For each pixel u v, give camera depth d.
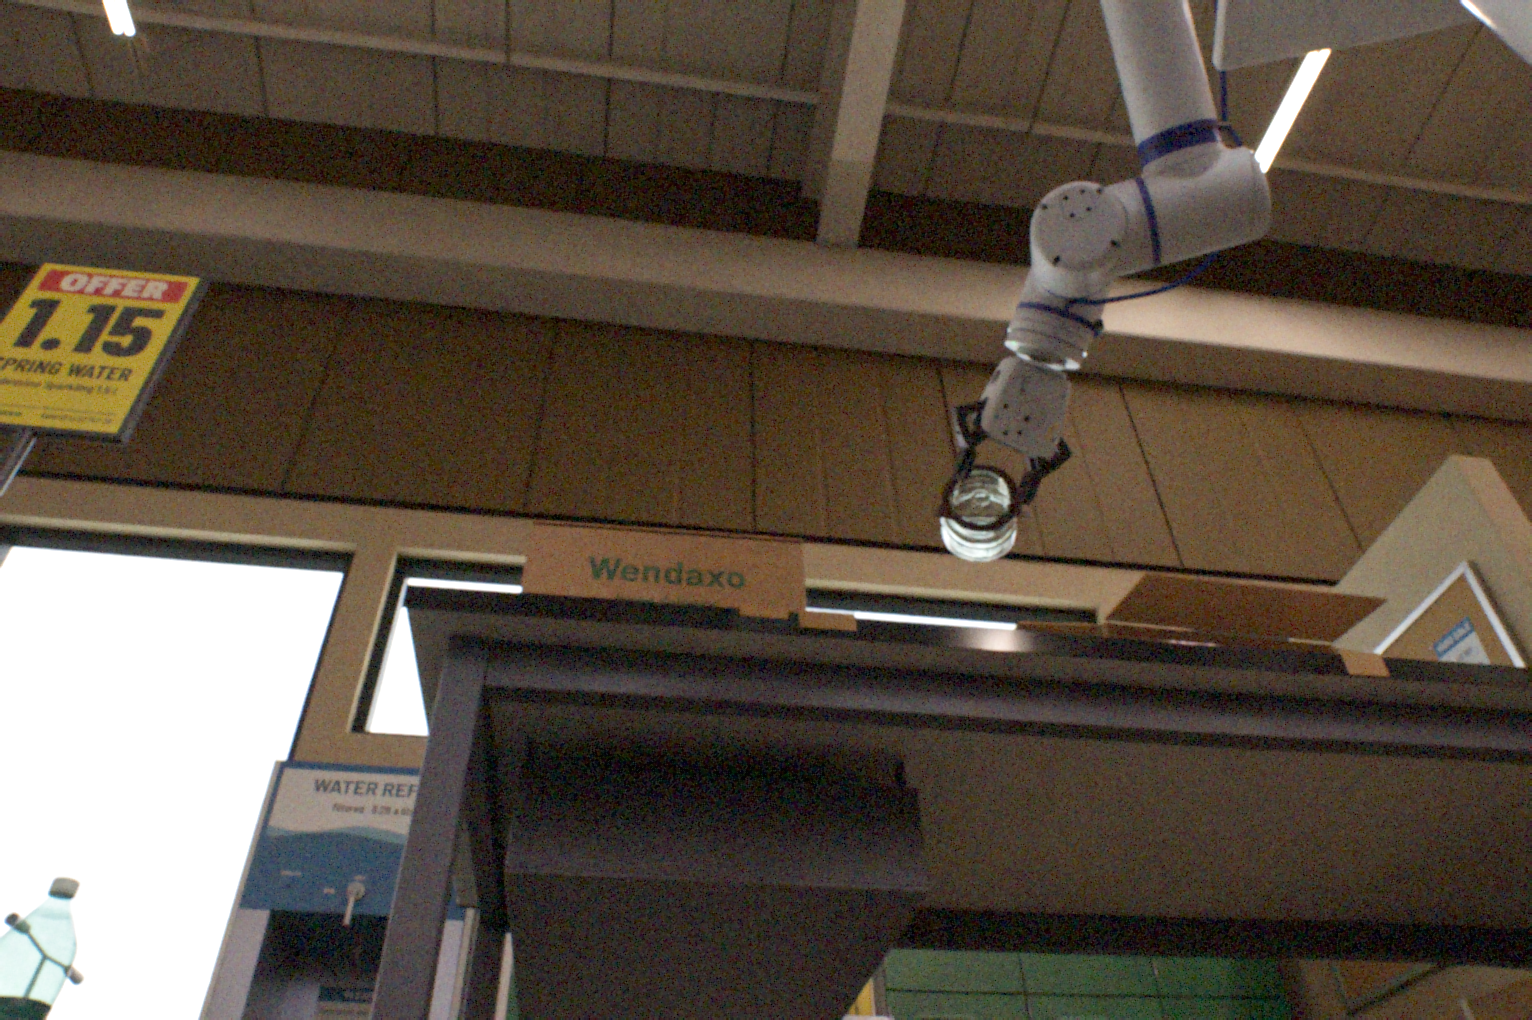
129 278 1.430
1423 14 0.600
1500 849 1.464
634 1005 1.373
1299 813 1.363
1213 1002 3.136
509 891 1.085
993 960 3.129
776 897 1.107
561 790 1.114
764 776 1.265
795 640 1.052
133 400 1.289
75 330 1.352
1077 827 1.381
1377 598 1.430
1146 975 3.163
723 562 1.370
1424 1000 2.778
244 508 4.359
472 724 0.975
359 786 3.141
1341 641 3.242
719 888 1.087
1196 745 1.115
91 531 4.248
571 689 1.019
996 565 4.758
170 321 1.388
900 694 1.070
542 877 1.060
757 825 1.121
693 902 1.114
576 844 1.079
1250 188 1.104
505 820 1.343
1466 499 2.786
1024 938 1.571
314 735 3.756
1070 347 1.271
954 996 3.044
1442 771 1.285
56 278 1.410
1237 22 0.603
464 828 1.359
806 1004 1.379
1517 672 1.149
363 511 4.439
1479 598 2.688
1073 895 1.554
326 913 2.894
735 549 1.387
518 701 1.031
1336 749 1.128
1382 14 0.600
